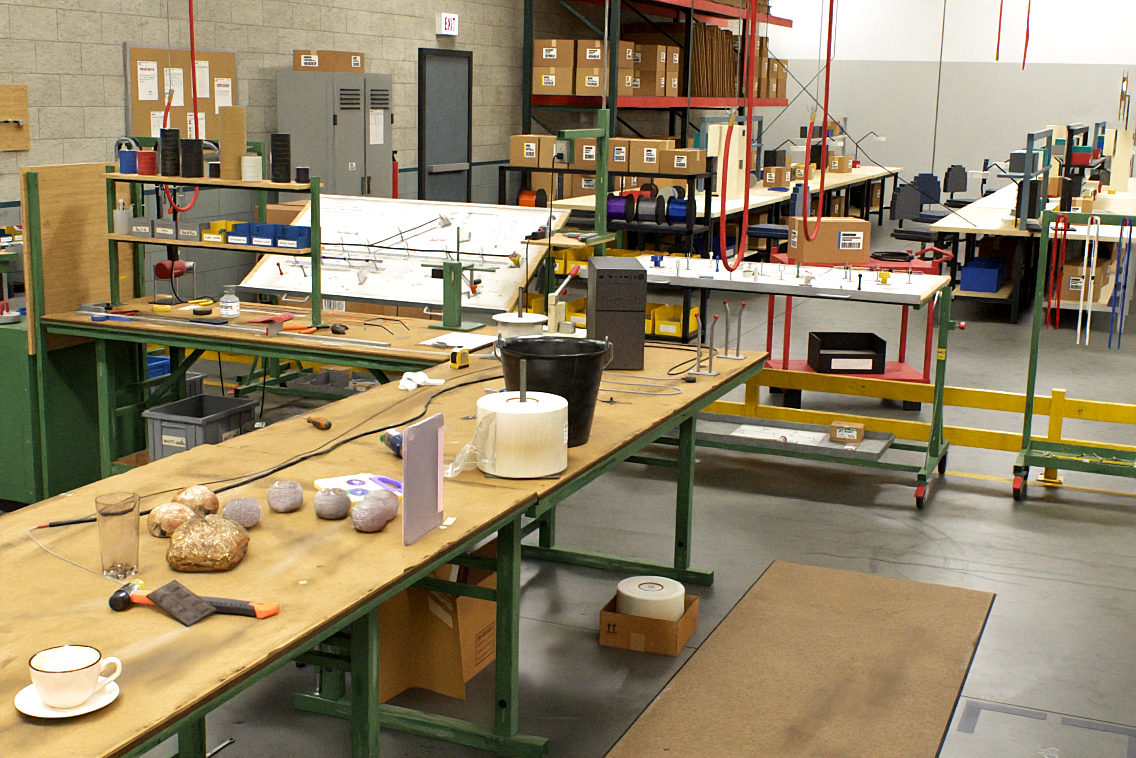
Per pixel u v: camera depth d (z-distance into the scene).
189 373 8.186
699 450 7.307
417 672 4.338
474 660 4.427
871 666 4.583
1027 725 4.192
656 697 4.308
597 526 5.993
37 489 5.891
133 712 2.132
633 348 4.872
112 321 5.604
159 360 8.250
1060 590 5.355
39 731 2.063
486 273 7.231
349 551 2.890
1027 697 4.388
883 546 5.825
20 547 2.863
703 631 4.857
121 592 2.536
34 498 5.888
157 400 5.999
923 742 4.053
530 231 7.456
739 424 7.173
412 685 4.346
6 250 7.963
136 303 6.065
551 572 5.410
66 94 9.062
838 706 4.277
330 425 3.926
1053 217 6.583
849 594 5.240
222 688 2.244
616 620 4.682
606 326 4.850
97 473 6.223
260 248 5.564
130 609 2.545
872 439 6.931
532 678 4.435
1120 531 6.111
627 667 4.538
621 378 4.751
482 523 3.098
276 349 5.283
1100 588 5.388
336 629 2.584
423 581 3.941
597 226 7.408
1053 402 6.826
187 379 7.994
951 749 4.025
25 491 5.900
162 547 2.885
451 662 4.265
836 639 4.803
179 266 6.082
